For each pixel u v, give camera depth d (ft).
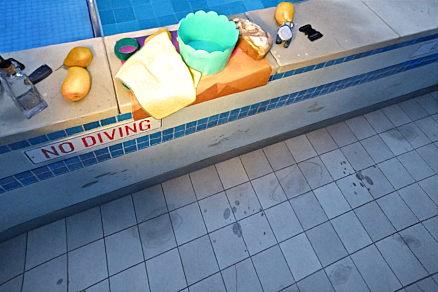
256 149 5.605
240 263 4.462
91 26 3.976
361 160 5.753
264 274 4.413
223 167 5.348
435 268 4.800
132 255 4.379
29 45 3.538
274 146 5.726
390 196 5.373
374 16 4.131
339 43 3.699
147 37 3.184
